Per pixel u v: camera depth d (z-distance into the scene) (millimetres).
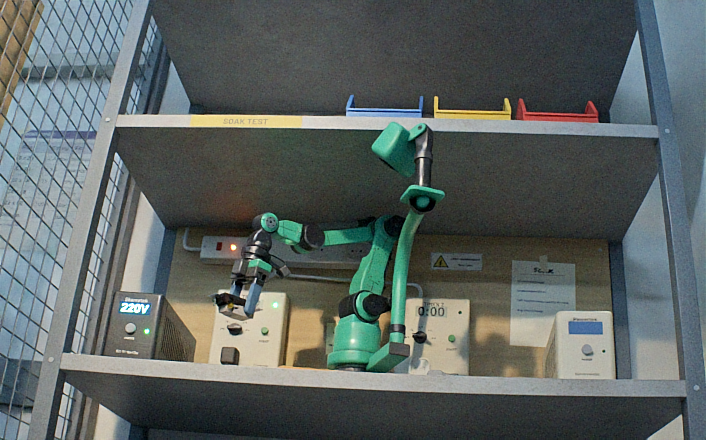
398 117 1497
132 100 2037
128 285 1938
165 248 1929
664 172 1405
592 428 1456
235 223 1899
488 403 1301
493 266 1835
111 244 1902
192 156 1620
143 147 1598
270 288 1845
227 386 1309
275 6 1747
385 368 1490
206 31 1839
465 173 1613
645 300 1834
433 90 2001
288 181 1692
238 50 1900
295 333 1790
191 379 1286
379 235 1682
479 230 1848
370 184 1681
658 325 1804
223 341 1738
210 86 2043
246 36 1849
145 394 1424
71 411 1712
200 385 1319
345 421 1503
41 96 2235
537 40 1792
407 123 1489
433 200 1360
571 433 1505
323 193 1731
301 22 1793
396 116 1567
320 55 1900
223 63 1950
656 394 1223
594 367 1309
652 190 1968
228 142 1561
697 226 1822
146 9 1669
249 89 2047
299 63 1934
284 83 2014
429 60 1891
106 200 2055
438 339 1711
